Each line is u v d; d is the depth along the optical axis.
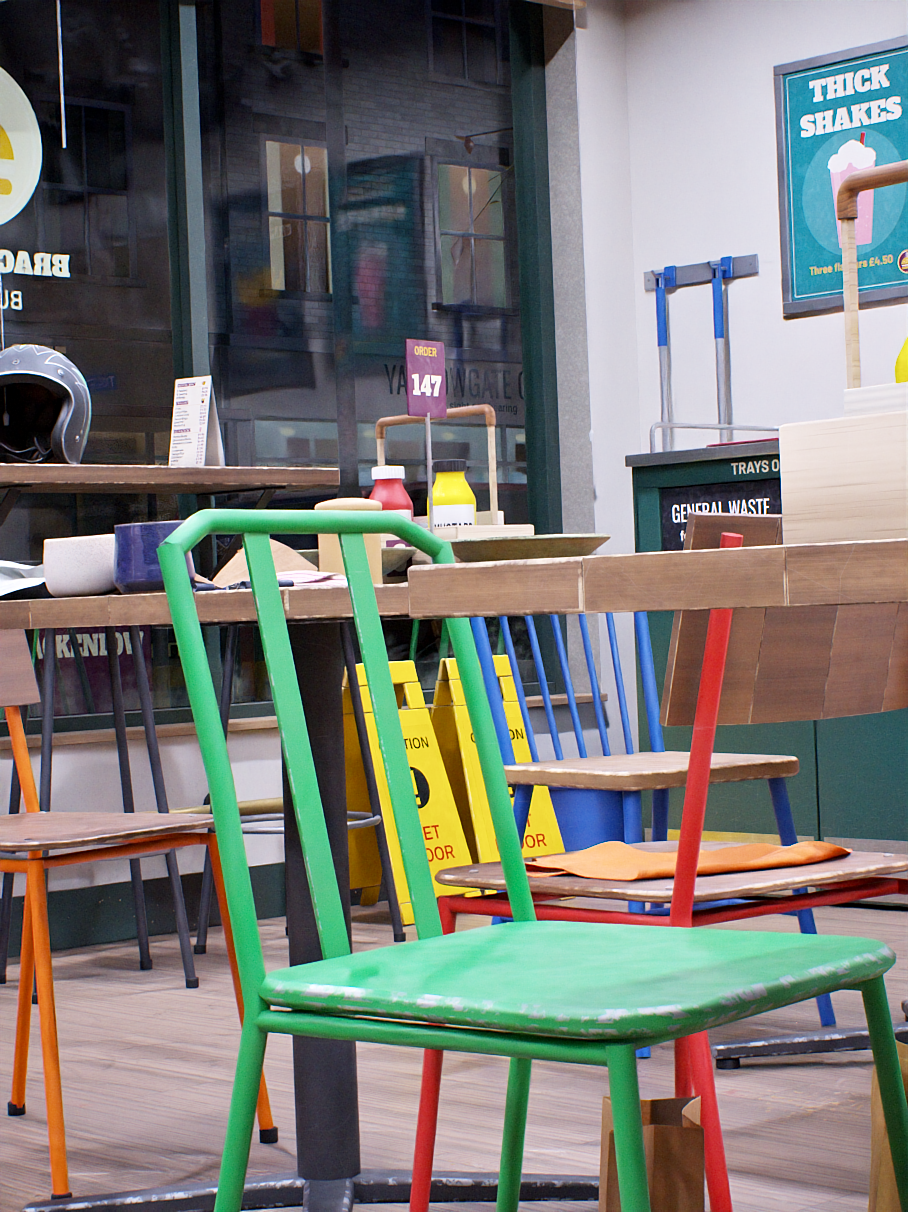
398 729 2.100
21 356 5.228
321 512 2.081
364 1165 3.234
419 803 5.793
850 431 1.352
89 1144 3.429
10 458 5.364
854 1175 3.073
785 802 4.149
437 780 5.861
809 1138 3.291
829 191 6.375
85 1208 2.907
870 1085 3.627
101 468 5.208
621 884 2.393
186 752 5.746
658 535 6.067
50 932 5.454
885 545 1.236
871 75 6.270
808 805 5.736
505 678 6.105
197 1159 3.308
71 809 5.518
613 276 6.814
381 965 1.913
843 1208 2.911
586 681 6.775
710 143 6.665
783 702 2.366
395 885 5.658
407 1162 3.241
